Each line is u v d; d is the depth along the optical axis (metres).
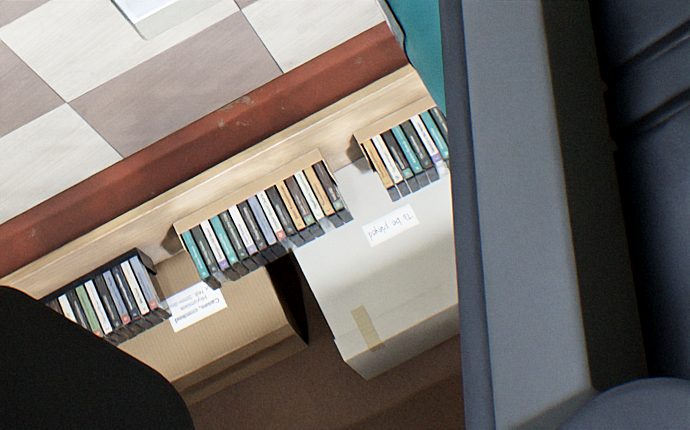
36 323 0.127
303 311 3.126
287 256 3.175
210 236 2.883
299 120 2.838
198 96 2.826
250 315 2.946
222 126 2.878
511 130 0.083
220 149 2.863
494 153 0.083
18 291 0.128
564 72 0.084
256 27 2.701
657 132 0.080
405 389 3.015
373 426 3.009
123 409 0.128
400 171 2.955
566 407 0.070
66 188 2.926
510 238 0.078
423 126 2.856
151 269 2.954
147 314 2.887
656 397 0.065
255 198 2.882
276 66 2.845
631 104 0.083
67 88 2.629
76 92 2.651
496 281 0.077
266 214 2.867
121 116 2.778
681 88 0.081
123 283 2.920
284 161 2.871
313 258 2.950
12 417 0.120
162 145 2.900
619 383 0.071
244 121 2.868
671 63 0.082
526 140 0.081
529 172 0.080
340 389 3.051
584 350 0.071
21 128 2.681
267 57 2.804
